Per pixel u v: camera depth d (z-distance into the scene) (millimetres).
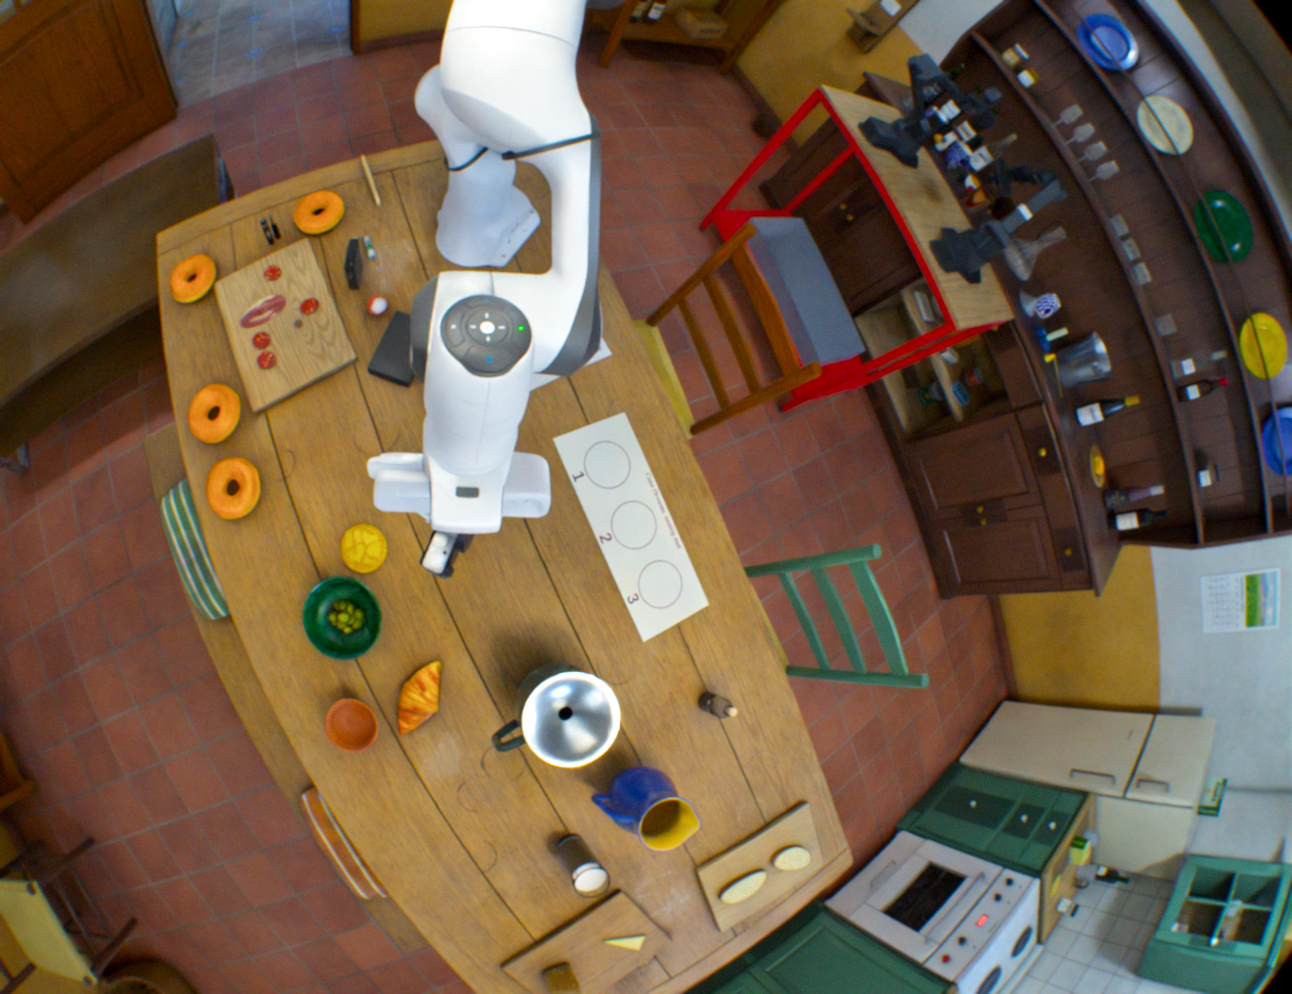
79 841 804
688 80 2259
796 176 2017
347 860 844
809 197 2017
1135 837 1146
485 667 802
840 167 1746
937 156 1444
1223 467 1047
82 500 1060
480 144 612
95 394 1002
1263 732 861
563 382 923
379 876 668
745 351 1112
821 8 1695
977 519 1929
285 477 727
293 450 737
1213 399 1025
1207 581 1206
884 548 2161
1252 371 800
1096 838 1251
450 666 782
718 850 891
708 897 849
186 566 827
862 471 2174
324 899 1164
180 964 840
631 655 893
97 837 851
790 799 965
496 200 741
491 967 693
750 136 2327
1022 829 1480
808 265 1922
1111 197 1110
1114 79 809
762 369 2049
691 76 2276
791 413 2068
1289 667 762
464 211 751
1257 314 716
